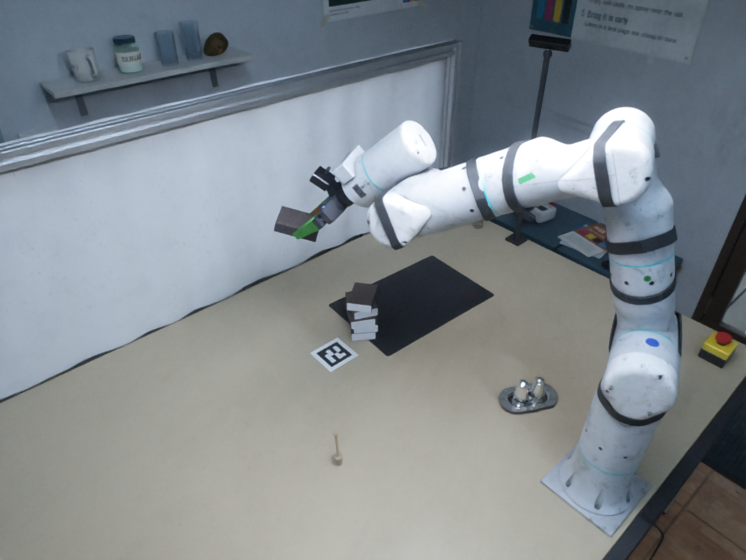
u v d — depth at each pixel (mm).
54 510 1161
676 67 2312
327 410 1383
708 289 2586
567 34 2621
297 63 2360
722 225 2422
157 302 1593
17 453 1276
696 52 2231
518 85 2953
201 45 2059
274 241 1796
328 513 1158
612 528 1122
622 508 1147
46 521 1140
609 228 913
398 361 1524
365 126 1835
